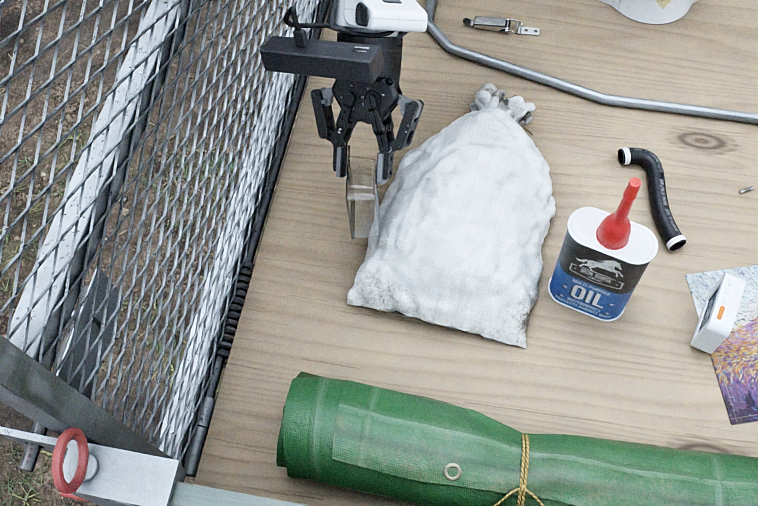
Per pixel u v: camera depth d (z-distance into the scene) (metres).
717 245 0.999
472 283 0.913
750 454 0.869
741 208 1.024
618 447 0.788
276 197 1.064
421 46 1.185
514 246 0.932
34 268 0.528
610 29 1.187
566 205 1.038
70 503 1.406
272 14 0.979
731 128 1.088
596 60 1.157
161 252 1.653
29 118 1.854
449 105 1.127
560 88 1.124
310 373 0.941
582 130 1.096
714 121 1.095
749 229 1.009
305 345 0.959
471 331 0.943
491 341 0.951
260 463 0.891
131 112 0.649
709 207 1.027
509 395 0.917
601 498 0.752
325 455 0.791
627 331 0.949
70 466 0.578
